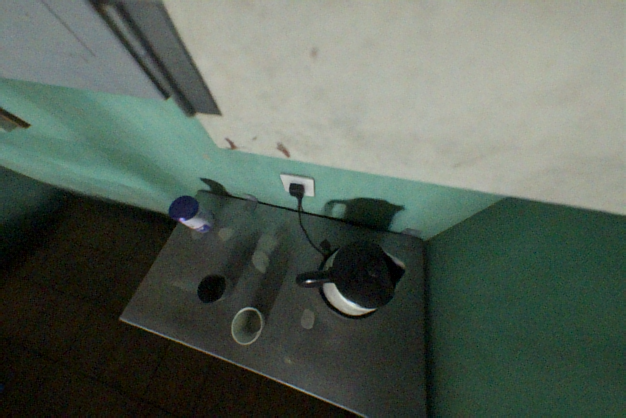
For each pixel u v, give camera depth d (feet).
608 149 0.302
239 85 0.372
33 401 3.651
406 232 1.900
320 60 0.294
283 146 0.502
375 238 1.953
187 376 3.620
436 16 0.223
